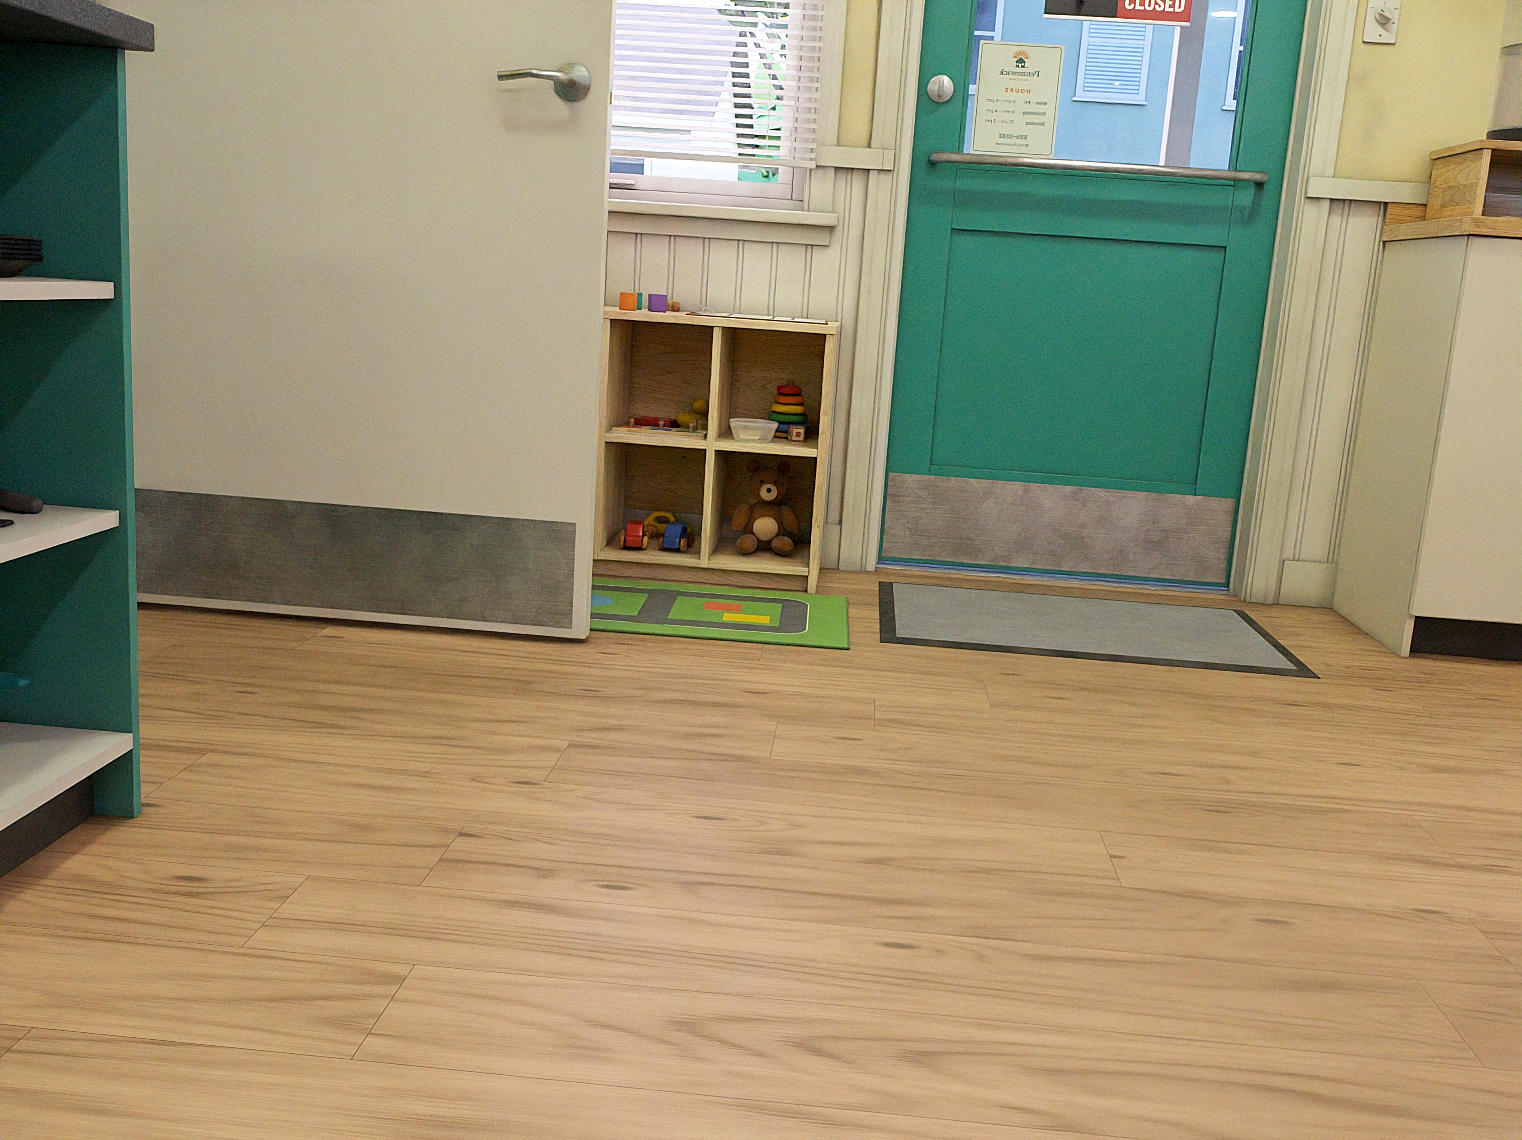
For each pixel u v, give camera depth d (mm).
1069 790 2069
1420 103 3259
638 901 1609
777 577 3282
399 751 2040
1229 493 3564
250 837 1710
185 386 2637
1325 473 3434
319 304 2590
